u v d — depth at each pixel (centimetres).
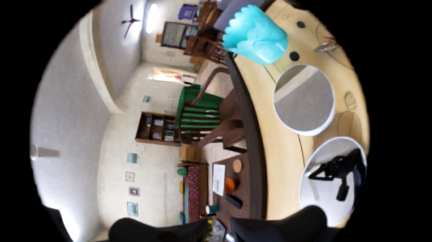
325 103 6.7
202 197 183.6
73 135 93.0
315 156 8.7
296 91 12.0
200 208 174.2
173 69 384.7
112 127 231.7
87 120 134.6
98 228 102.7
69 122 78.0
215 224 76.6
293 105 13.0
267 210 18.0
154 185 228.0
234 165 69.6
